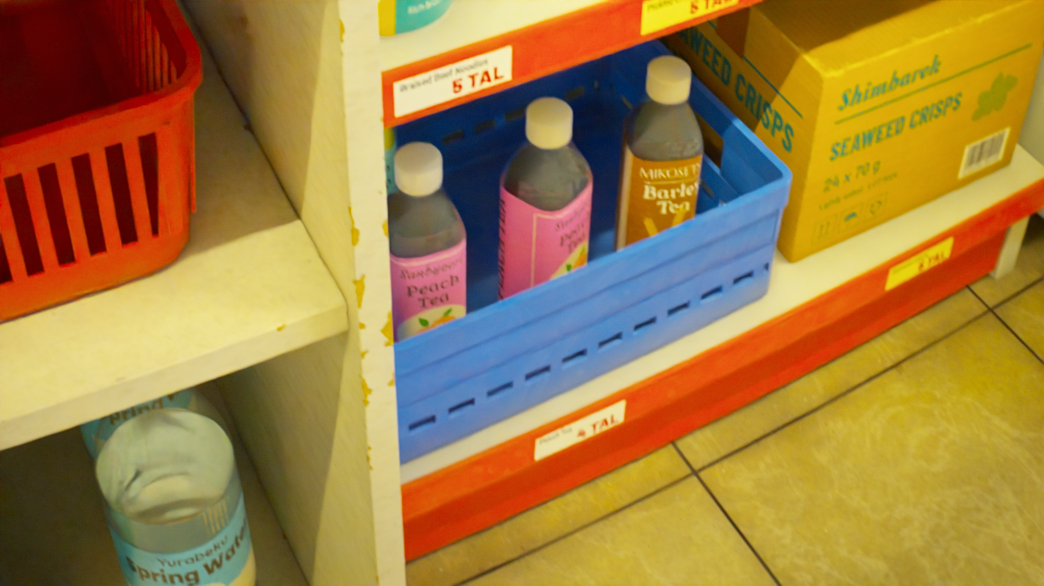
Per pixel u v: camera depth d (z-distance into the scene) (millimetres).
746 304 1167
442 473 1027
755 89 1209
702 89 1211
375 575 748
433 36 906
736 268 1131
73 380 596
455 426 1042
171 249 648
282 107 670
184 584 801
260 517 1031
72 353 610
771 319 1155
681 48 1321
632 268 1052
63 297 629
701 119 1315
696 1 969
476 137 1316
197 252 667
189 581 801
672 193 1117
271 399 910
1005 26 1195
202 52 804
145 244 635
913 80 1164
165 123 601
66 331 621
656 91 1087
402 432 1014
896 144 1197
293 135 663
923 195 1263
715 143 1299
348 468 738
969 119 1236
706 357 1125
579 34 929
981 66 1205
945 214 1263
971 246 1273
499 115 1317
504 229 1093
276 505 1019
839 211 1206
